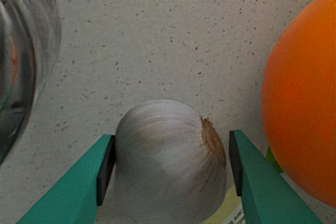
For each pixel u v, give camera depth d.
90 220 0.138
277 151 0.153
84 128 0.189
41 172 0.181
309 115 0.134
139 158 0.157
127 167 0.159
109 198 0.176
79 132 0.188
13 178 0.176
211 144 0.183
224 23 0.219
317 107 0.132
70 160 0.187
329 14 0.147
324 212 0.261
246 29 0.226
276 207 0.129
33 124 0.179
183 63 0.210
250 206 0.139
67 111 0.185
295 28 0.154
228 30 0.221
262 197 0.134
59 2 0.181
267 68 0.162
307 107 0.135
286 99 0.142
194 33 0.211
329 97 0.130
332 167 0.133
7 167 0.175
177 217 0.156
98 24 0.189
